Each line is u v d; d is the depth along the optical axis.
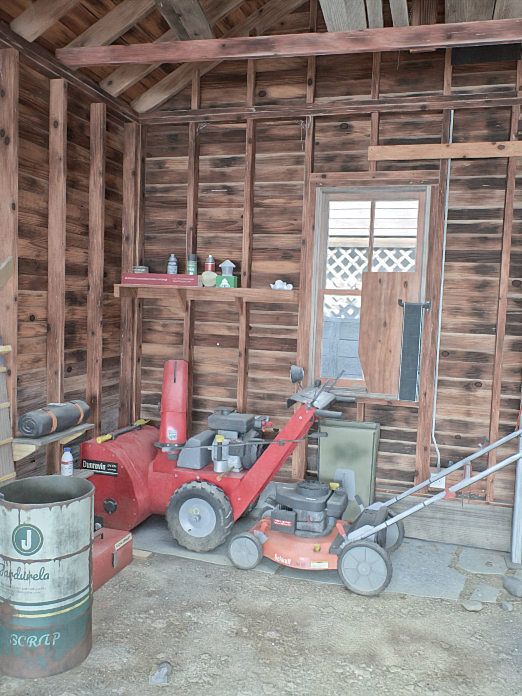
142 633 2.603
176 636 2.585
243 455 3.499
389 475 3.888
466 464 3.133
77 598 2.323
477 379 3.695
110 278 4.070
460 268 3.684
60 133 3.326
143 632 2.611
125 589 2.979
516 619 2.835
